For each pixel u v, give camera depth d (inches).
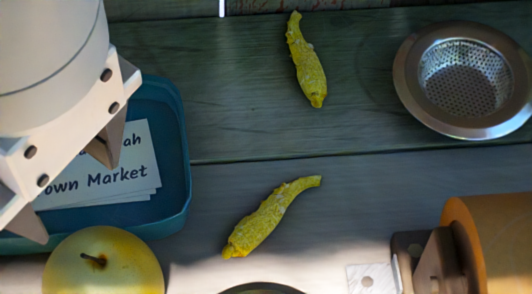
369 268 27.39
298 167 29.10
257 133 29.63
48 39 12.17
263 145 29.42
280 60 31.07
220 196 28.49
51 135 14.99
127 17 31.96
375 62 31.17
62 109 13.71
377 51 31.40
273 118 29.93
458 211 23.79
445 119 28.98
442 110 29.20
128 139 29.06
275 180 28.84
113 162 19.42
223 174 28.88
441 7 32.43
